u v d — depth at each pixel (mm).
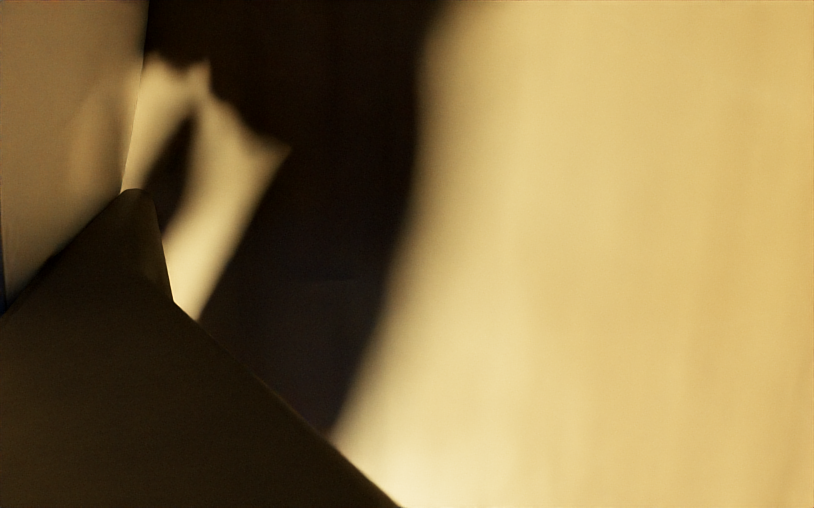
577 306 108
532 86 101
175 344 61
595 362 110
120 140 100
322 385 117
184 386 55
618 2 97
